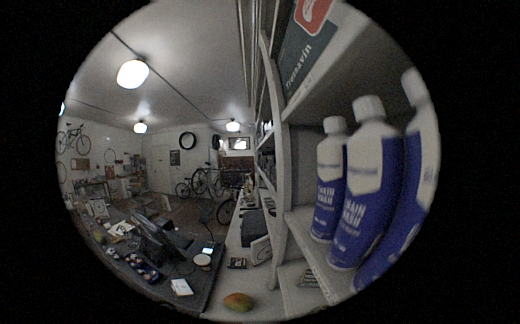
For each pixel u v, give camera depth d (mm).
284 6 58
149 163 3935
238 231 905
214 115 3191
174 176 3877
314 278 106
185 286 152
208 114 3063
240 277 336
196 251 512
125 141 2973
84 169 892
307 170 268
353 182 68
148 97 1560
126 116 1985
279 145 270
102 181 1435
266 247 496
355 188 64
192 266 350
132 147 3381
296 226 168
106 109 1201
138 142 3748
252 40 378
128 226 506
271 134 399
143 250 303
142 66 588
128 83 609
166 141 3958
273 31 151
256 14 179
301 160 270
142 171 3607
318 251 88
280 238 236
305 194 265
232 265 423
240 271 393
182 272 271
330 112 171
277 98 254
